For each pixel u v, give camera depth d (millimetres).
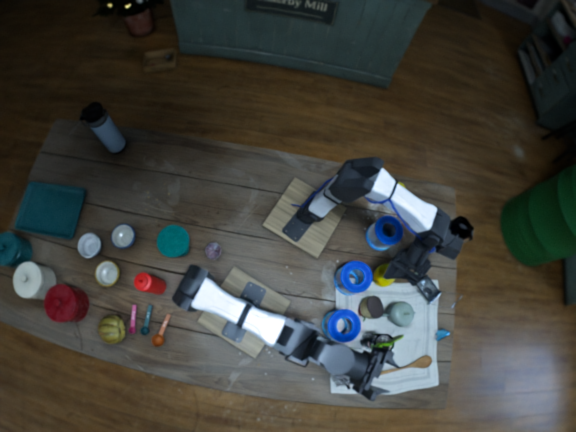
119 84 2205
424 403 937
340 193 742
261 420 1541
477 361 1751
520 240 1920
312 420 1565
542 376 1734
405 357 990
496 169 2284
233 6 1897
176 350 931
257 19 1987
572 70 2032
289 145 2145
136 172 1125
